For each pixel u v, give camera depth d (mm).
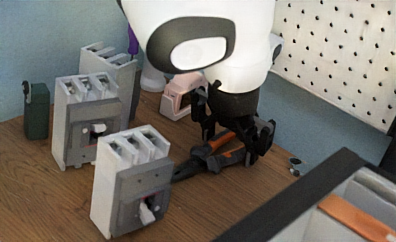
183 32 693
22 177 836
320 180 609
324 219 603
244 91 809
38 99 873
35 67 981
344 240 595
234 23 719
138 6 736
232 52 747
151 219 744
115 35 1092
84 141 824
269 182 926
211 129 956
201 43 706
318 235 615
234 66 776
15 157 870
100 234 771
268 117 1051
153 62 724
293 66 953
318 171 622
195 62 725
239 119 881
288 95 1007
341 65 895
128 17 766
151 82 1083
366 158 945
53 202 805
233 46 739
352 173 629
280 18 941
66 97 796
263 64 794
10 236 742
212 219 832
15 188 815
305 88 950
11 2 882
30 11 917
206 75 824
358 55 872
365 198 655
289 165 959
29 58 962
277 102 1027
